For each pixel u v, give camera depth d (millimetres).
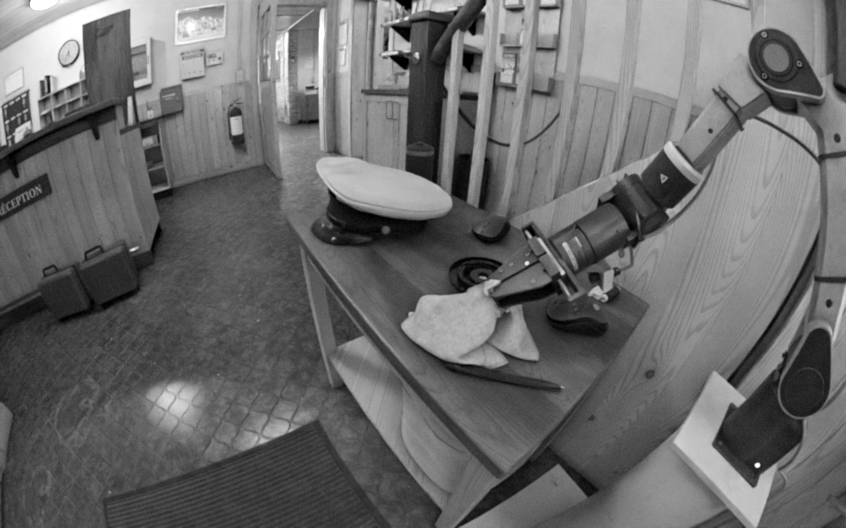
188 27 1958
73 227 1010
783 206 233
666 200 267
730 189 308
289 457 739
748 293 312
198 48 2184
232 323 1188
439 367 342
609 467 628
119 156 1093
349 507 639
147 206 1547
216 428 770
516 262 373
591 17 1043
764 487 122
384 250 554
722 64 659
